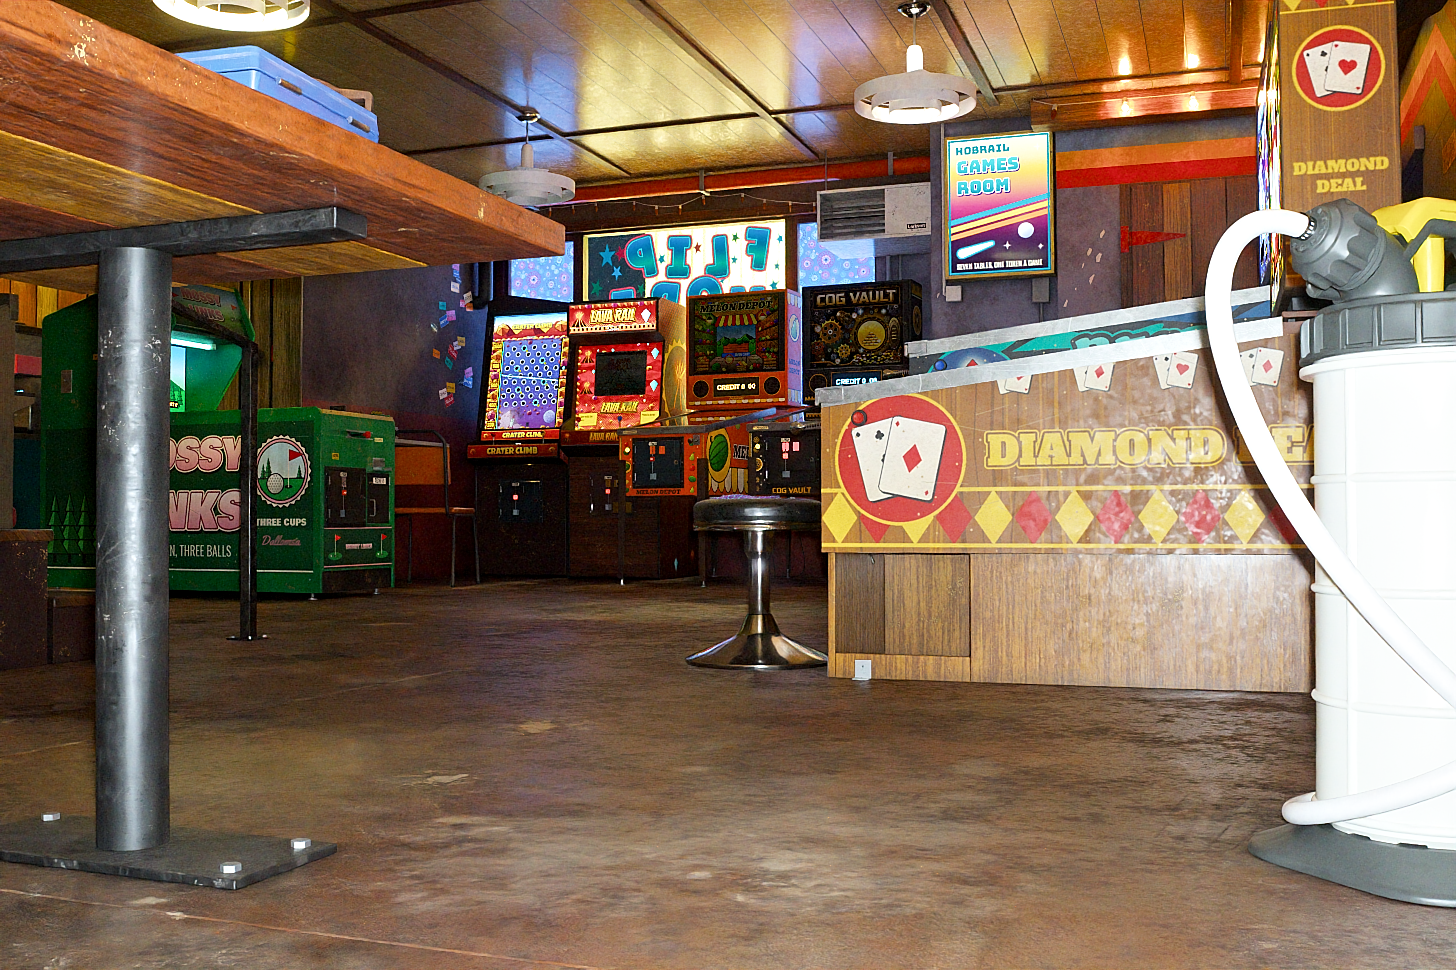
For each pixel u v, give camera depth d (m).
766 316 8.969
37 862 1.504
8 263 1.634
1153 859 1.541
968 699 2.938
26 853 1.512
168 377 1.584
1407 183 6.747
